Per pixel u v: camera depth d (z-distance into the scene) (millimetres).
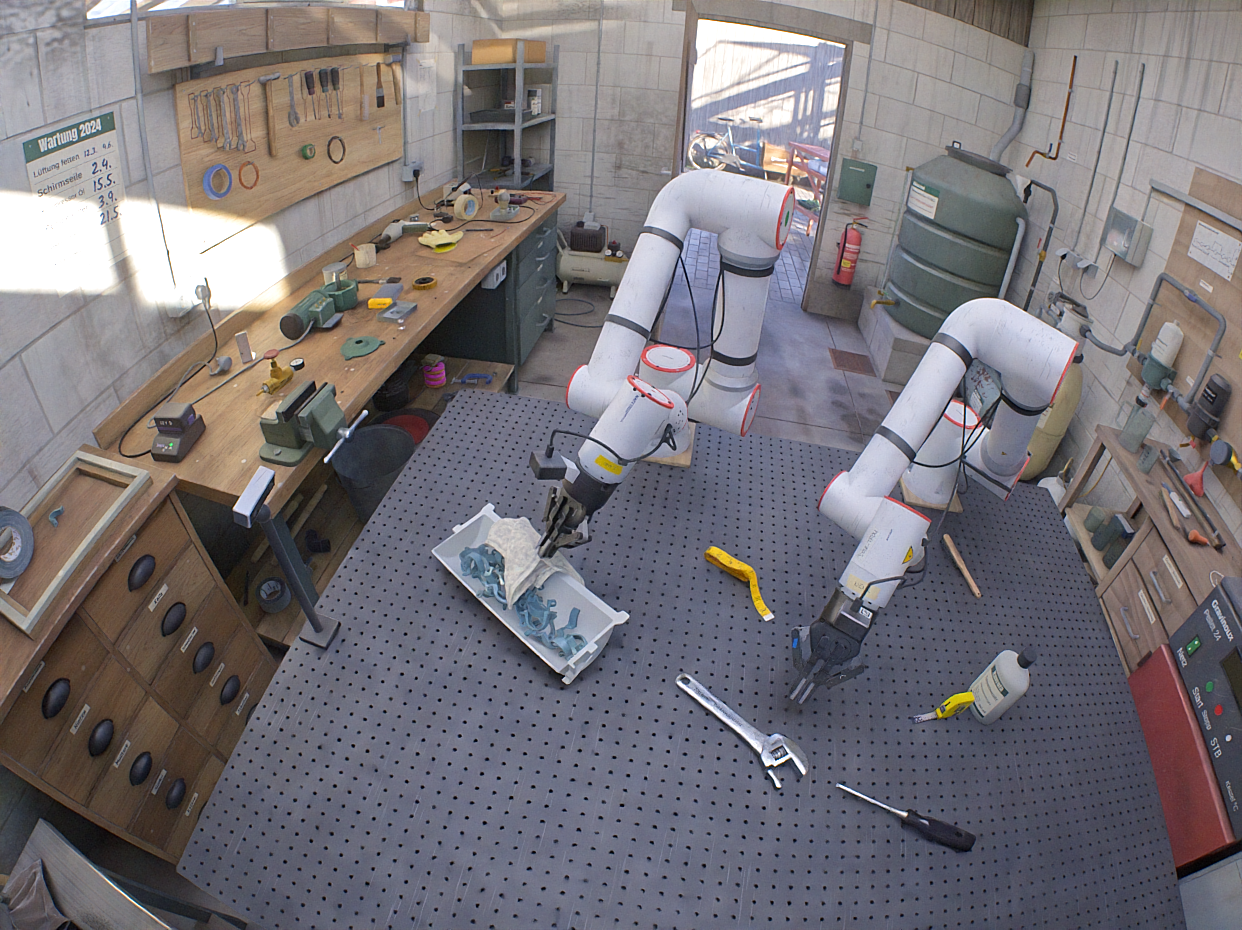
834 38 2842
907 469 1271
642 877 610
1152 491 1284
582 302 3930
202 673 1108
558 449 1312
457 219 2578
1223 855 518
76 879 412
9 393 787
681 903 579
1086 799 613
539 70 3338
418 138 2602
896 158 3257
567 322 3643
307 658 830
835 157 3367
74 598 697
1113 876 481
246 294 1680
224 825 567
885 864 601
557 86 3361
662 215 934
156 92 990
